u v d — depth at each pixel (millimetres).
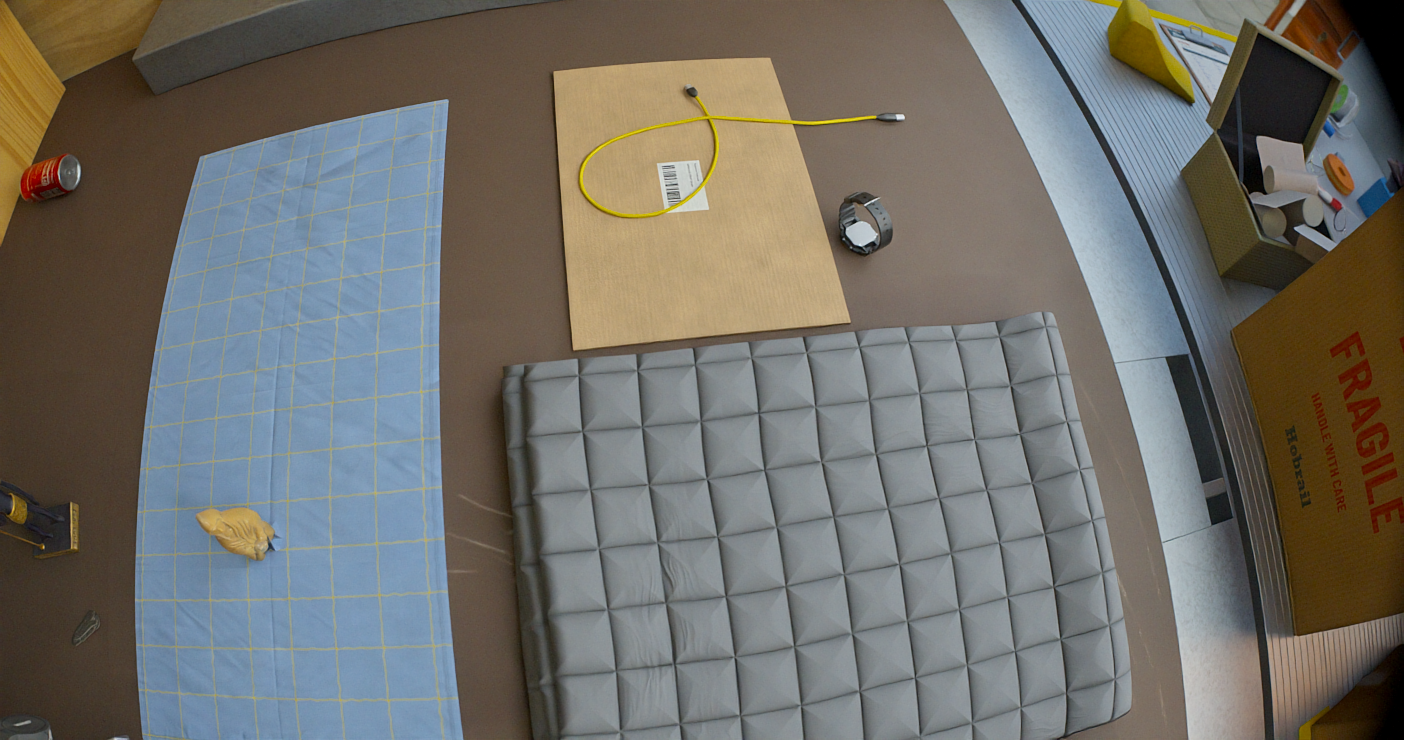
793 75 891
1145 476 698
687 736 587
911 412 694
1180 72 945
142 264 781
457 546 666
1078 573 625
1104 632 595
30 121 845
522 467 671
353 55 909
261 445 695
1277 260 735
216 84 902
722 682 608
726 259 776
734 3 947
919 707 596
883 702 599
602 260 773
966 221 812
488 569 659
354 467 690
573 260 772
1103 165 865
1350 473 538
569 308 757
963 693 599
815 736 588
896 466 681
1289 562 646
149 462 684
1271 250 717
